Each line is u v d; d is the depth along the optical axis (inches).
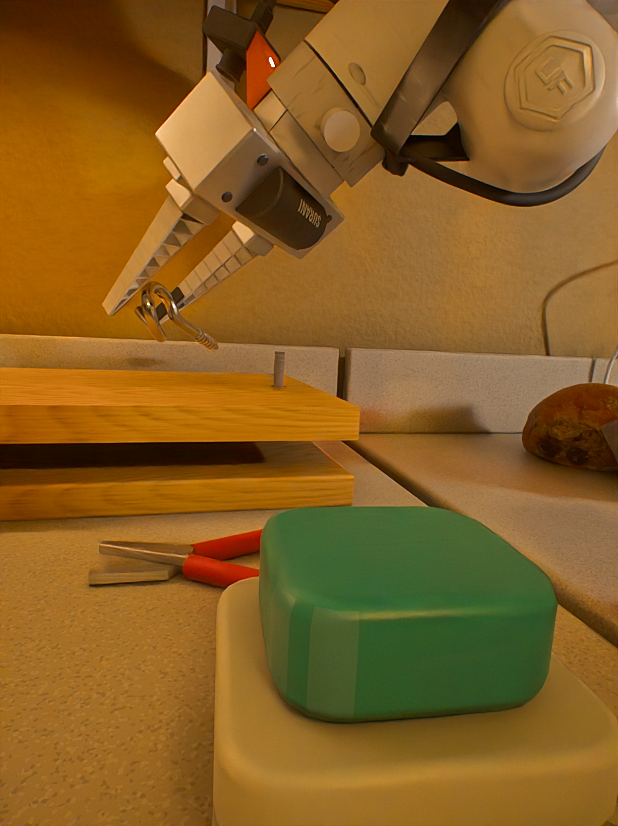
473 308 21.93
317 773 3.07
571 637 7.04
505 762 3.23
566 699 3.79
